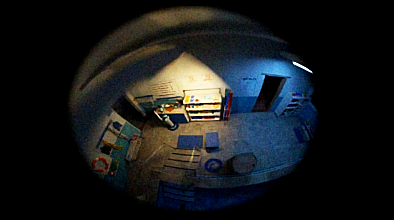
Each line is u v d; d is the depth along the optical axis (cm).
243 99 284.3
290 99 194.4
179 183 134.0
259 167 172.6
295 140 181.0
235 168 142.9
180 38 128.8
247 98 277.3
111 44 24.5
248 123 306.7
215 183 124.0
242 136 274.6
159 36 46.8
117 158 198.3
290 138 197.6
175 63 201.6
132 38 33.4
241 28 33.8
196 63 198.2
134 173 211.8
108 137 192.9
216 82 242.7
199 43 149.0
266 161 178.8
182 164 199.5
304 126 189.0
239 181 114.3
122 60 167.3
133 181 182.9
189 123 361.8
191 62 196.8
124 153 238.0
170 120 327.9
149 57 56.6
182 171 170.8
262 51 130.5
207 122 350.2
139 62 47.2
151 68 62.2
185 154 236.7
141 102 354.8
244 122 314.4
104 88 26.7
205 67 205.8
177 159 226.9
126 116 473.7
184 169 174.7
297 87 175.6
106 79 26.8
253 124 297.5
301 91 180.6
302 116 211.9
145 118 428.2
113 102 32.6
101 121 25.3
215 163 225.2
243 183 107.3
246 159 152.1
